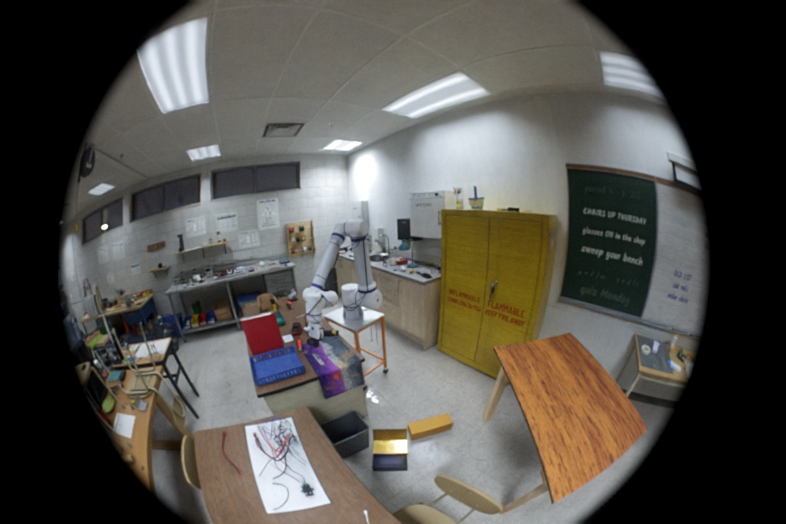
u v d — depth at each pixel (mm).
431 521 400
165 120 874
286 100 1575
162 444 503
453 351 2276
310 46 843
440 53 998
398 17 626
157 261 2299
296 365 1240
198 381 1614
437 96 1758
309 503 369
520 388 892
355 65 1188
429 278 2363
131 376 546
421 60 1126
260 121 1881
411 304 2562
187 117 1081
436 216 2421
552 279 1646
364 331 3053
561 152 1287
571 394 693
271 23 484
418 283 2341
